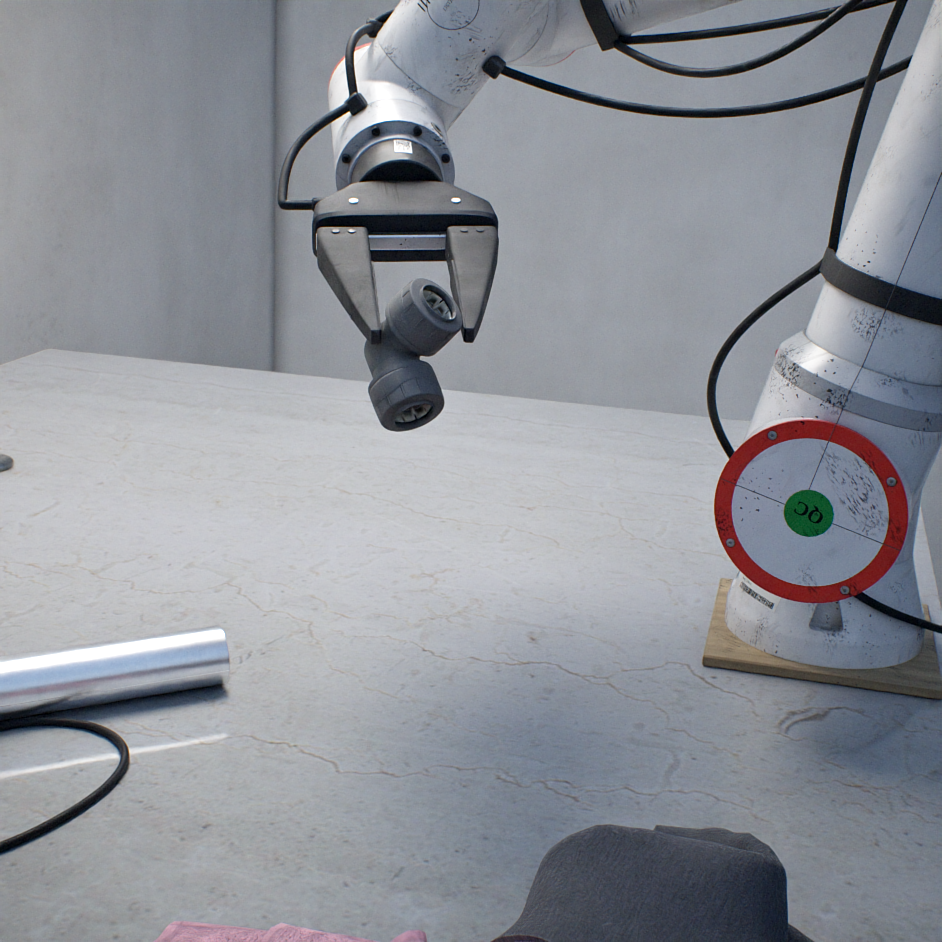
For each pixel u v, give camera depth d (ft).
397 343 2.472
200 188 9.230
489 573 3.830
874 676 3.213
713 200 9.844
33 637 3.279
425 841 2.502
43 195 7.304
